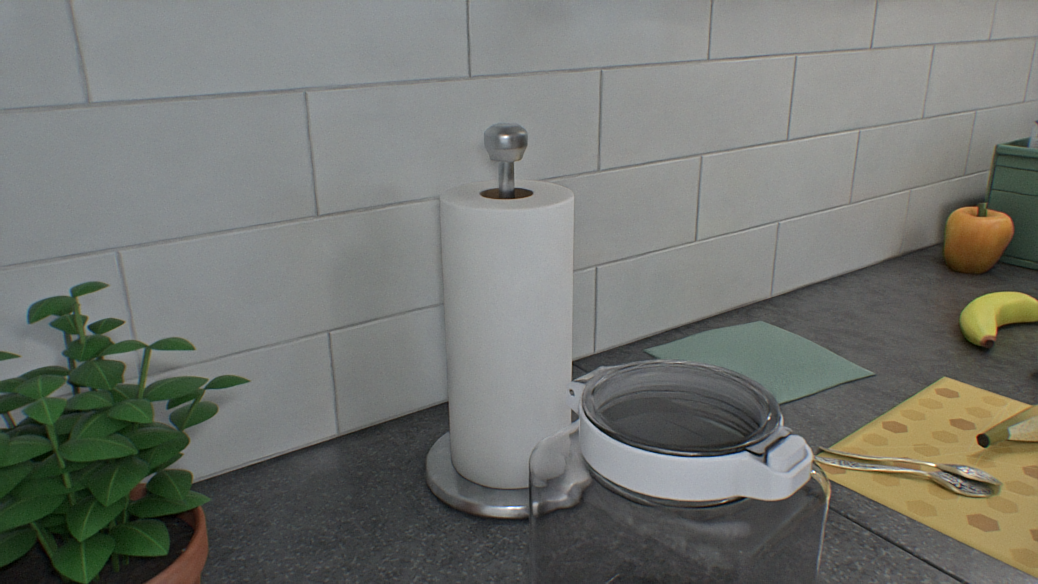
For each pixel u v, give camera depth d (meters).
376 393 0.726
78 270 0.556
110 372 0.392
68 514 0.379
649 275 0.892
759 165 0.949
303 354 0.673
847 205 1.081
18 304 0.541
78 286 0.403
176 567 0.411
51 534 0.424
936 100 1.134
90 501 0.383
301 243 0.645
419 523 0.596
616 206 0.834
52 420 0.325
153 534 0.402
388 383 0.731
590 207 0.813
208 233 0.601
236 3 0.567
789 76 0.936
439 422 0.740
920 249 1.230
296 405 0.683
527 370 0.582
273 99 0.601
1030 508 0.604
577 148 0.782
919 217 1.197
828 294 1.048
